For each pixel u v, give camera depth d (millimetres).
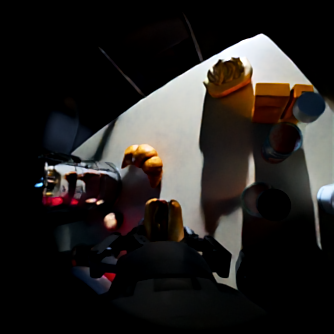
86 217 426
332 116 283
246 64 315
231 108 346
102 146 441
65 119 721
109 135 439
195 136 361
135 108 424
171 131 380
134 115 421
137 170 393
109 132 441
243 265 245
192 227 335
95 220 414
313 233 268
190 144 362
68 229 447
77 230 433
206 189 337
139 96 1393
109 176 367
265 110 268
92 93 1623
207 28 1302
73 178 270
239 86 330
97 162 361
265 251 257
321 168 279
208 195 334
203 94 370
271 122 310
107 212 405
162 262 76
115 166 411
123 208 391
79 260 325
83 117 847
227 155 334
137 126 413
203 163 347
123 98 1451
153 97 411
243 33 1189
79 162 300
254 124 327
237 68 309
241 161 324
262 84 230
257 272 240
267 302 236
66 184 255
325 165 278
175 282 52
